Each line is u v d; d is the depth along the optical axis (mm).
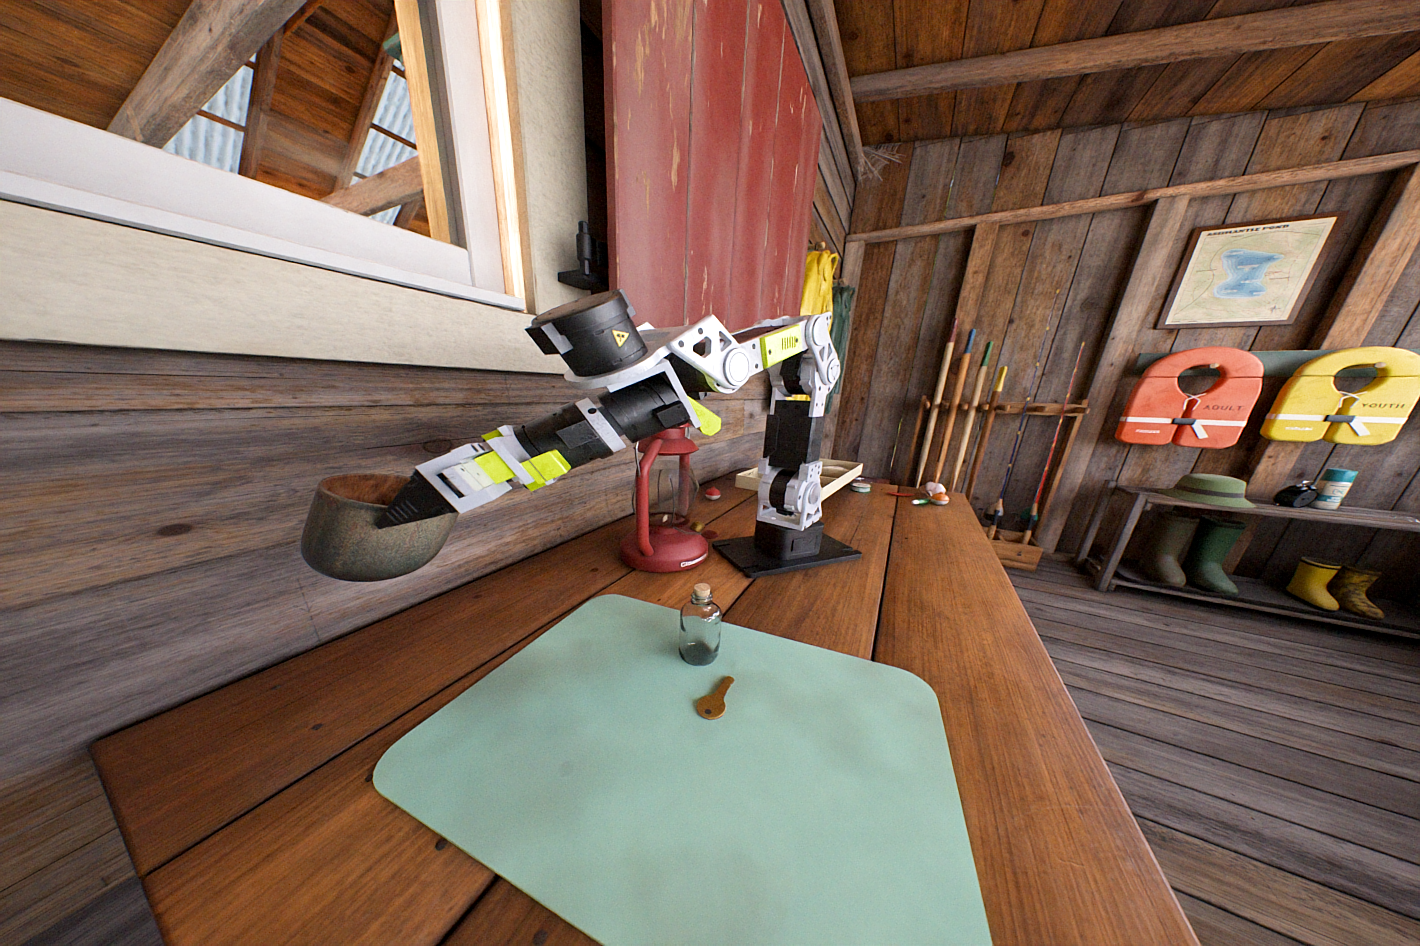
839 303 1670
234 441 321
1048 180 1722
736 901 197
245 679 337
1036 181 1737
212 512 315
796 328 409
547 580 523
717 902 197
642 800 244
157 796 242
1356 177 1369
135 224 251
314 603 386
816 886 204
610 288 513
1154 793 831
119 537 279
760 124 744
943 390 2050
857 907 196
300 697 320
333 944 180
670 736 290
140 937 326
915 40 1359
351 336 351
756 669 362
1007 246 1837
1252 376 1482
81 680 277
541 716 305
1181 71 1322
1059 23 1224
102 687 285
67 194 229
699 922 189
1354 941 608
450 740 282
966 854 220
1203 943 602
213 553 319
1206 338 1626
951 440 2149
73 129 244
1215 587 1561
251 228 313
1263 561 1717
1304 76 1273
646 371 263
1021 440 2008
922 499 927
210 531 316
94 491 268
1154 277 1605
